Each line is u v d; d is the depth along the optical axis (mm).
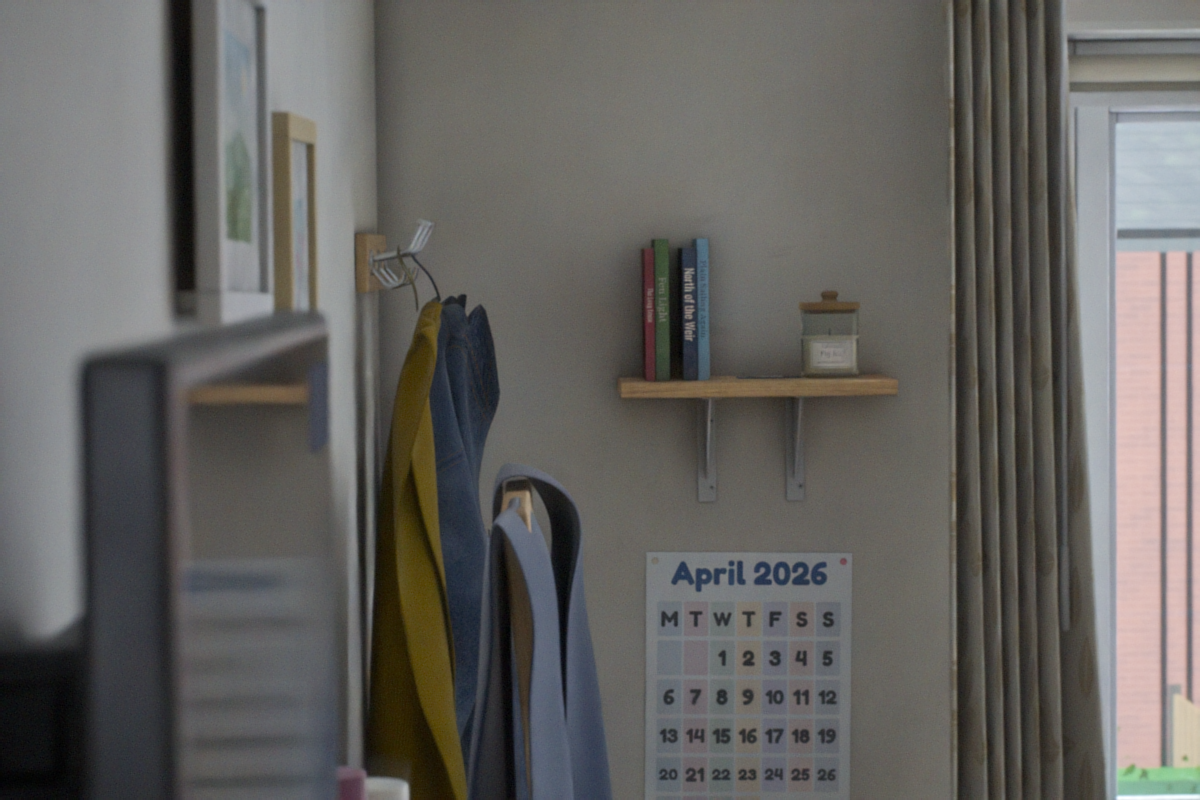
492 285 3855
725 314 3864
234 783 869
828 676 3891
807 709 3893
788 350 3868
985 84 3699
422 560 3399
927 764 3902
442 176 3846
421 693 3370
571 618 3087
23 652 1007
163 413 746
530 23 3837
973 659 3688
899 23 3847
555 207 3851
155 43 1647
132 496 746
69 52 1345
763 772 3897
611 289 3859
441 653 3396
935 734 3900
